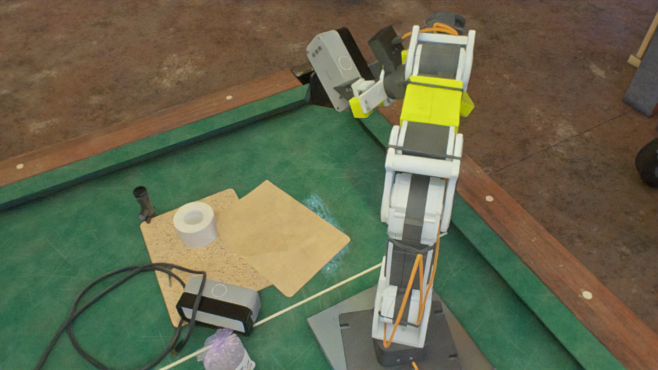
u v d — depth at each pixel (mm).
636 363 769
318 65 862
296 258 971
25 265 986
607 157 2186
